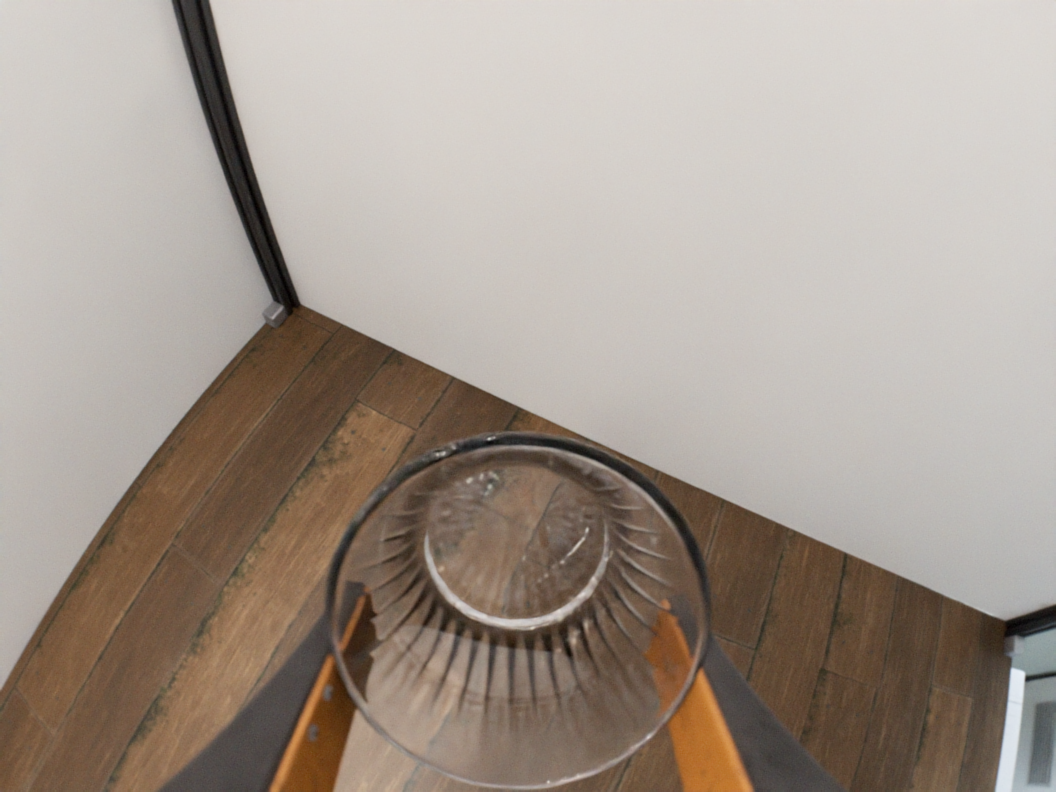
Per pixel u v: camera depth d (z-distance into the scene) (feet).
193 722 0.928
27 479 0.866
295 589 1.169
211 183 1.147
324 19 0.759
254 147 1.132
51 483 0.946
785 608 1.248
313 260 1.426
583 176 0.835
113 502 1.188
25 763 0.725
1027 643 2.849
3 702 0.794
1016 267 0.547
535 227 0.974
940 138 0.496
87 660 0.941
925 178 0.548
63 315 0.862
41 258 0.754
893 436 0.930
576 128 0.766
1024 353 0.629
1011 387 0.687
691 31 0.565
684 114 0.668
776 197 0.699
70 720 0.835
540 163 0.851
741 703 0.202
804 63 0.526
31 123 0.603
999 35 0.356
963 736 1.000
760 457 1.200
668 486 1.434
